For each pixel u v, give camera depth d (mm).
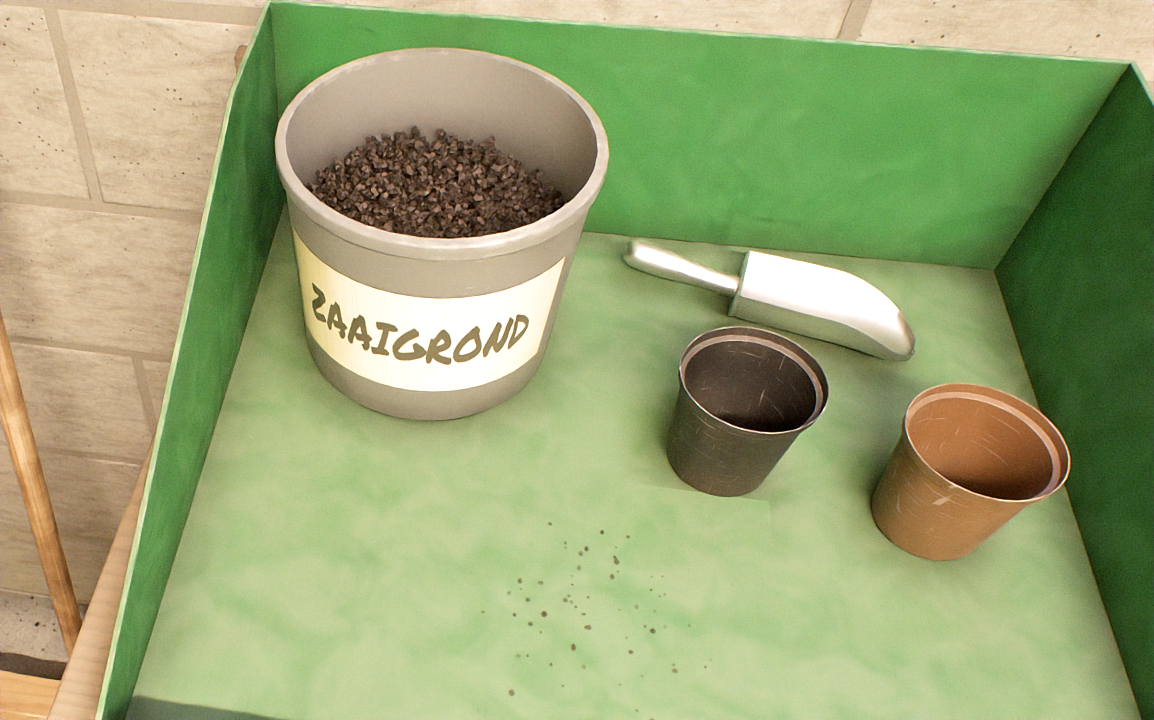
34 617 1611
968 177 739
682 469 670
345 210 688
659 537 652
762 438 603
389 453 696
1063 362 689
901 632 608
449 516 664
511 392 714
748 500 668
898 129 719
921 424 637
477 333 636
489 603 624
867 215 777
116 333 1099
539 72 671
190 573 640
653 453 693
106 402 1199
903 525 628
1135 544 595
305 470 689
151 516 583
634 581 632
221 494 677
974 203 754
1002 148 717
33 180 950
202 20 792
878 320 760
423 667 599
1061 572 632
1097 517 633
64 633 1265
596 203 809
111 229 981
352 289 624
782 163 754
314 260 636
